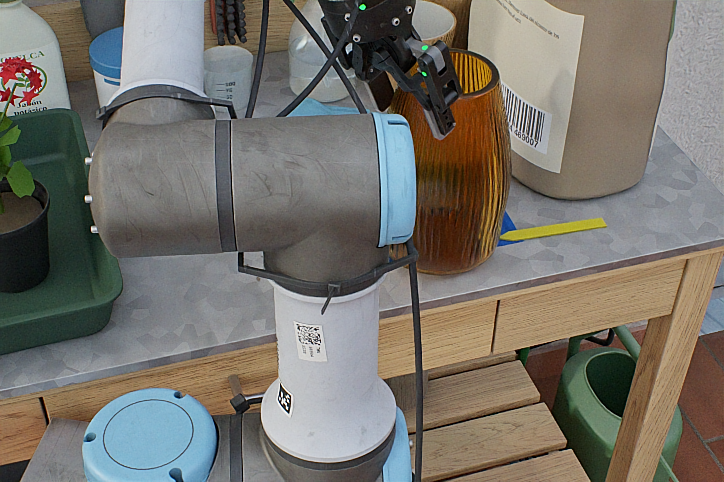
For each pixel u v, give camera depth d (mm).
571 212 1116
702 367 2103
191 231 559
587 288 1111
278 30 1349
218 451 694
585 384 1757
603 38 1001
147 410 707
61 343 958
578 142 1069
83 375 932
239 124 570
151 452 680
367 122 572
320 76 676
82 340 962
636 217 1111
